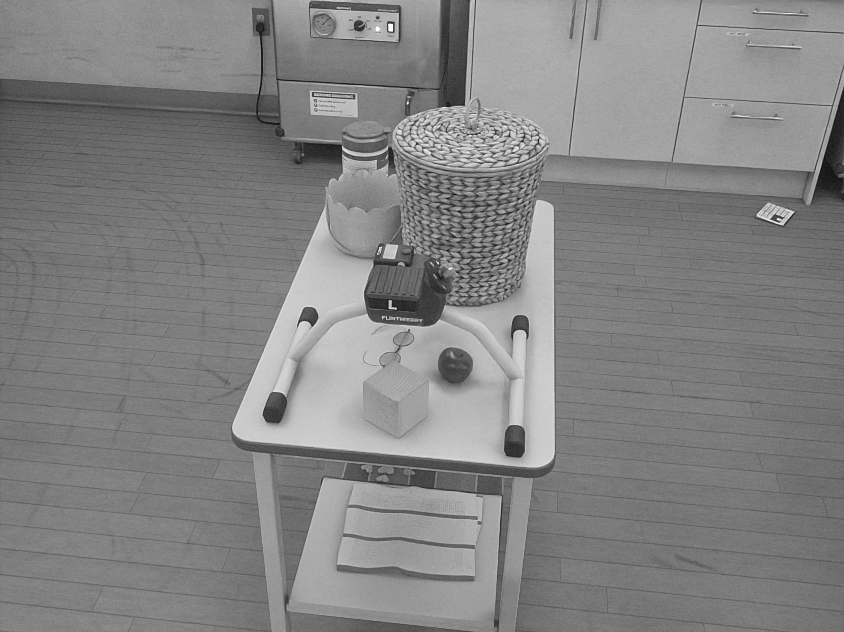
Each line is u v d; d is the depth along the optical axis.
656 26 3.584
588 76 3.721
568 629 2.155
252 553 2.322
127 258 3.465
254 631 2.135
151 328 3.102
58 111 4.590
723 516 2.454
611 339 3.099
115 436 2.665
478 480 2.122
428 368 1.740
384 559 1.917
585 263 3.497
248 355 2.991
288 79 3.909
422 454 1.549
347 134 2.133
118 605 2.187
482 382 1.709
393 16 3.678
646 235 3.680
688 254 3.565
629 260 3.521
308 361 1.751
